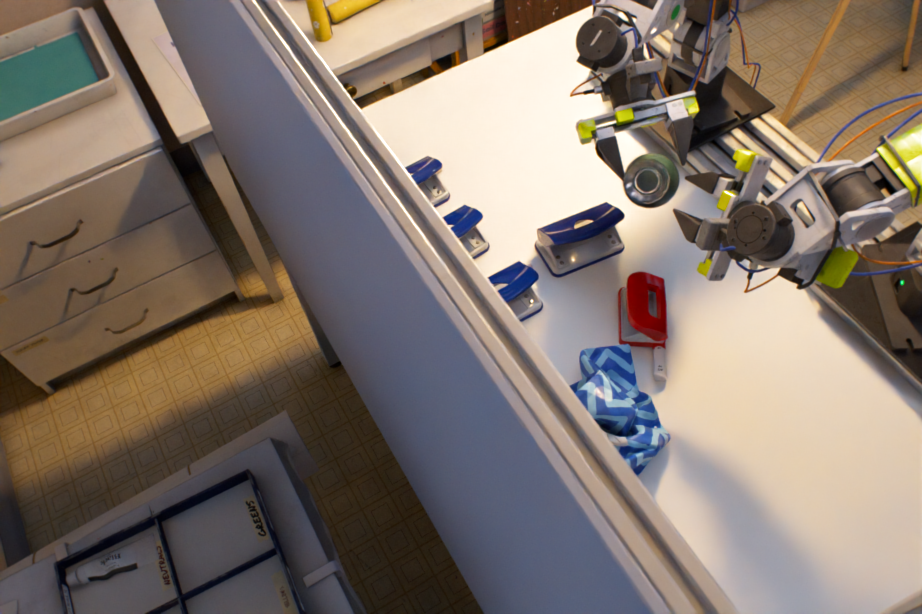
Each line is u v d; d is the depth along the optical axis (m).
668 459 1.075
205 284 2.029
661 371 1.140
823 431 1.078
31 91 1.749
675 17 1.054
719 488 1.047
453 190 1.375
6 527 1.802
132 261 1.848
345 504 1.833
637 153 1.386
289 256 1.121
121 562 1.029
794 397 1.109
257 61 0.500
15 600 1.025
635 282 1.166
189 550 1.039
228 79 0.719
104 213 1.709
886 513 1.011
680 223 1.021
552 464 0.304
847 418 1.085
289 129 0.515
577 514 0.302
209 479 1.096
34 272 1.729
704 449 1.078
